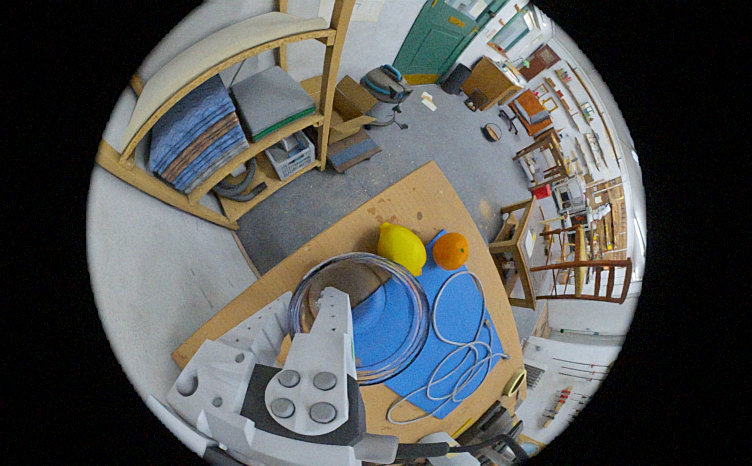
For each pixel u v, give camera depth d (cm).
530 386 76.8
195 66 10.7
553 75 94.2
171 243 29.0
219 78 27.1
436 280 23.3
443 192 26.5
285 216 100.0
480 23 51.6
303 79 77.4
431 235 24.7
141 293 11.2
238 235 90.5
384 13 44.6
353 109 94.1
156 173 26.8
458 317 23.5
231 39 15.2
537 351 115.8
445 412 20.2
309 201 105.0
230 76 42.2
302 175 106.1
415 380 20.2
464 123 159.9
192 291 30.1
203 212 51.8
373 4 35.7
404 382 19.8
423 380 20.5
